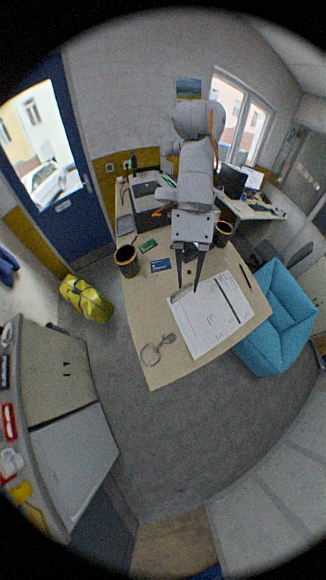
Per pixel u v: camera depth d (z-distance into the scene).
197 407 1.005
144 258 0.485
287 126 0.651
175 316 0.403
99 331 1.185
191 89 0.374
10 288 0.429
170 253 0.509
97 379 0.969
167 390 1.053
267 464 0.596
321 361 1.168
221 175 1.204
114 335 1.200
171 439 0.829
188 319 0.404
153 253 0.500
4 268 0.335
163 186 0.432
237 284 0.484
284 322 1.034
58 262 1.122
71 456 0.254
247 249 2.009
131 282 0.435
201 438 0.856
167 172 0.621
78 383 0.702
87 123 0.334
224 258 0.532
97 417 0.690
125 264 0.365
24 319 0.359
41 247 0.810
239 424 0.930
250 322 0.424
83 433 0.451
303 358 1.281
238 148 1.027
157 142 0.750
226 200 1.252
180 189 0.179
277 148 0.989
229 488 0.528
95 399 0.819
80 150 0.470
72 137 0.348
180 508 0.408
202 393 1.072
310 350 1.341
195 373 1.154
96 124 0.380
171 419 0.927
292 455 0.505
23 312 0.563
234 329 0.406
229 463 0.712
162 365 0.338
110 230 1.329
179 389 1.070
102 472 0.349
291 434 0.742
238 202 1.290
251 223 1.891
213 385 1.114
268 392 1.087
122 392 0.972
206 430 0.899
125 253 0.419
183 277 0.468
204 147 0.132
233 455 0.759
